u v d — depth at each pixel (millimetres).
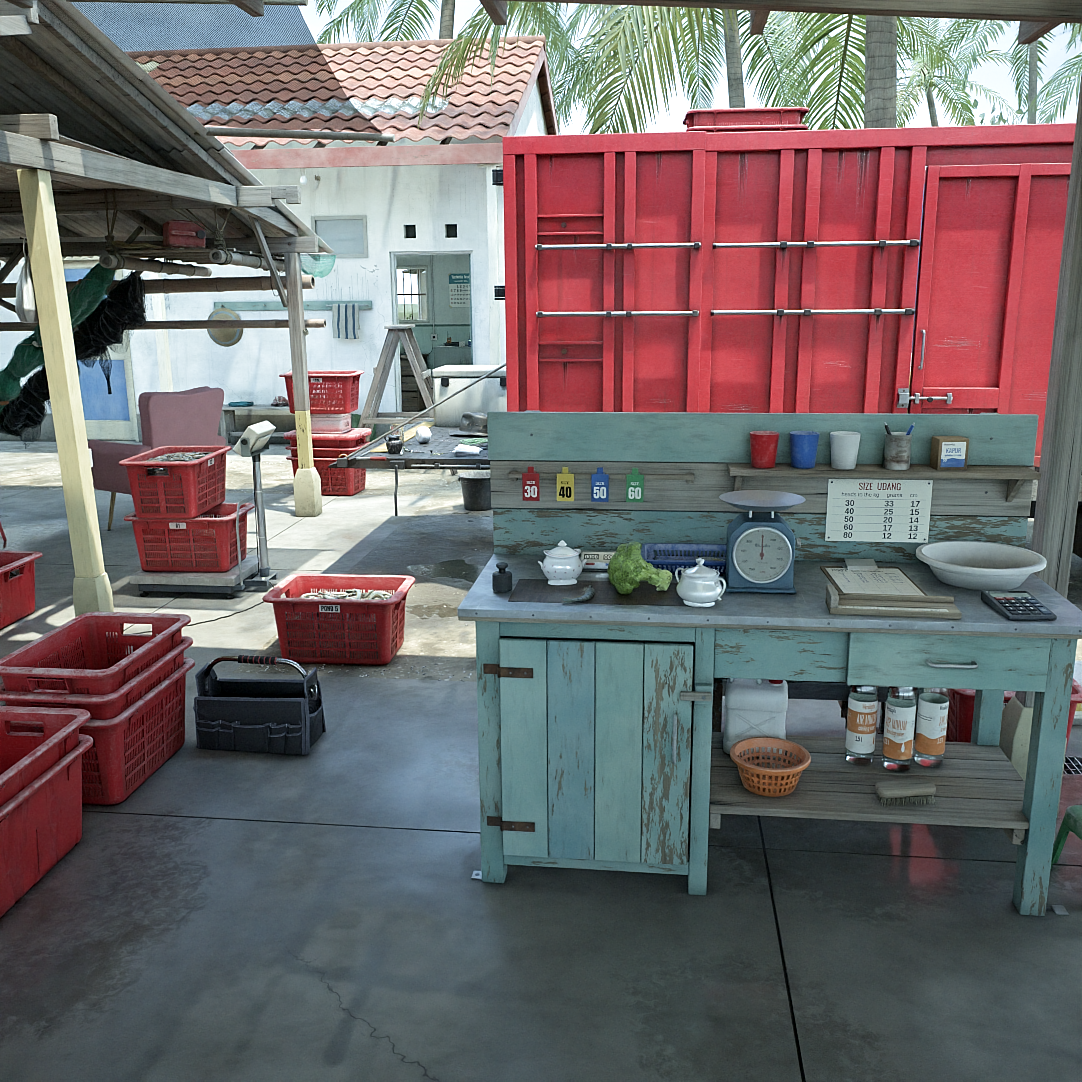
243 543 5926
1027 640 2562
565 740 2764
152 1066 2235
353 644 4592
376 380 9267
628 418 3113
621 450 3138
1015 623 2544
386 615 4541
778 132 4961
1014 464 3008
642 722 2728
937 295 5090
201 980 2514
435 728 3953
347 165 9484
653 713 2716
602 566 3058
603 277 5125
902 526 3087
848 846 3090
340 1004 2424
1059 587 3096
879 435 3035
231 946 2644
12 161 4156
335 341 11159
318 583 4923
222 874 2972
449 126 9628
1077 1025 2333
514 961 2574
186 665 3735
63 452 4631
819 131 4938
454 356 14374
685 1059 2241
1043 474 3070
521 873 2963
